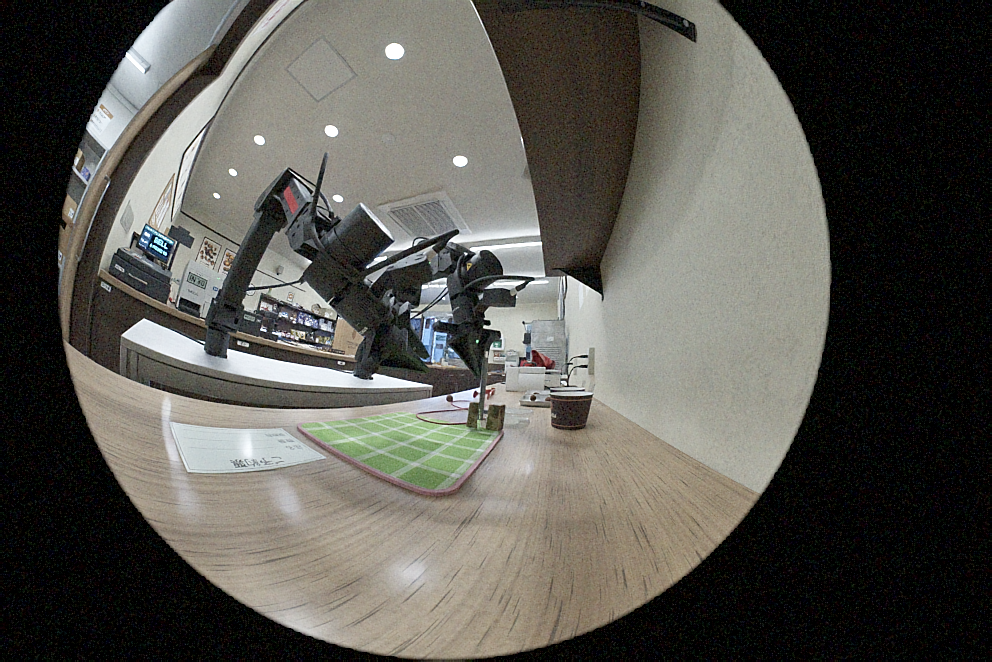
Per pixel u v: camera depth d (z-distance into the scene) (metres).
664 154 0.208
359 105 1.573
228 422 0.153
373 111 1.638
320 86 1.349
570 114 0.291
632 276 0.428
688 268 0.197
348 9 0.761
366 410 0.413
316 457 0.167
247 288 0.406
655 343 0.294
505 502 0.132
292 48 0.956
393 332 0.259
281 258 5.088
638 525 0.052
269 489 0.087
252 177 2.375
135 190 0.369
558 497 0.128
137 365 0.115
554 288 5.101
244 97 1.251
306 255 0.276
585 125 0.301
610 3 0.085
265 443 0.152
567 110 0.286
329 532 0.070
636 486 0.104
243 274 0.390
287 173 0.395
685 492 0.055
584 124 0.300
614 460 0.177
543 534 0.081
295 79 1.233
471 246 3.644
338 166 2.286
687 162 0.158
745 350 0.076
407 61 1.207
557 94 0.264
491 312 6.831
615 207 0.470
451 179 2.391
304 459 0.154
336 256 0.237
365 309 0.263
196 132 0.931
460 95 1.463
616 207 0.469
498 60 0.234
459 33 0.982
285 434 0.192
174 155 0.737
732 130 0.062
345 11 0.772
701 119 0.101
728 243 0.111
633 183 0.355
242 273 0.388
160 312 0.503
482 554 0.068
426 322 7.733
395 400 0.680
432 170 2.291
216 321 0.348
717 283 0.133
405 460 0.206
